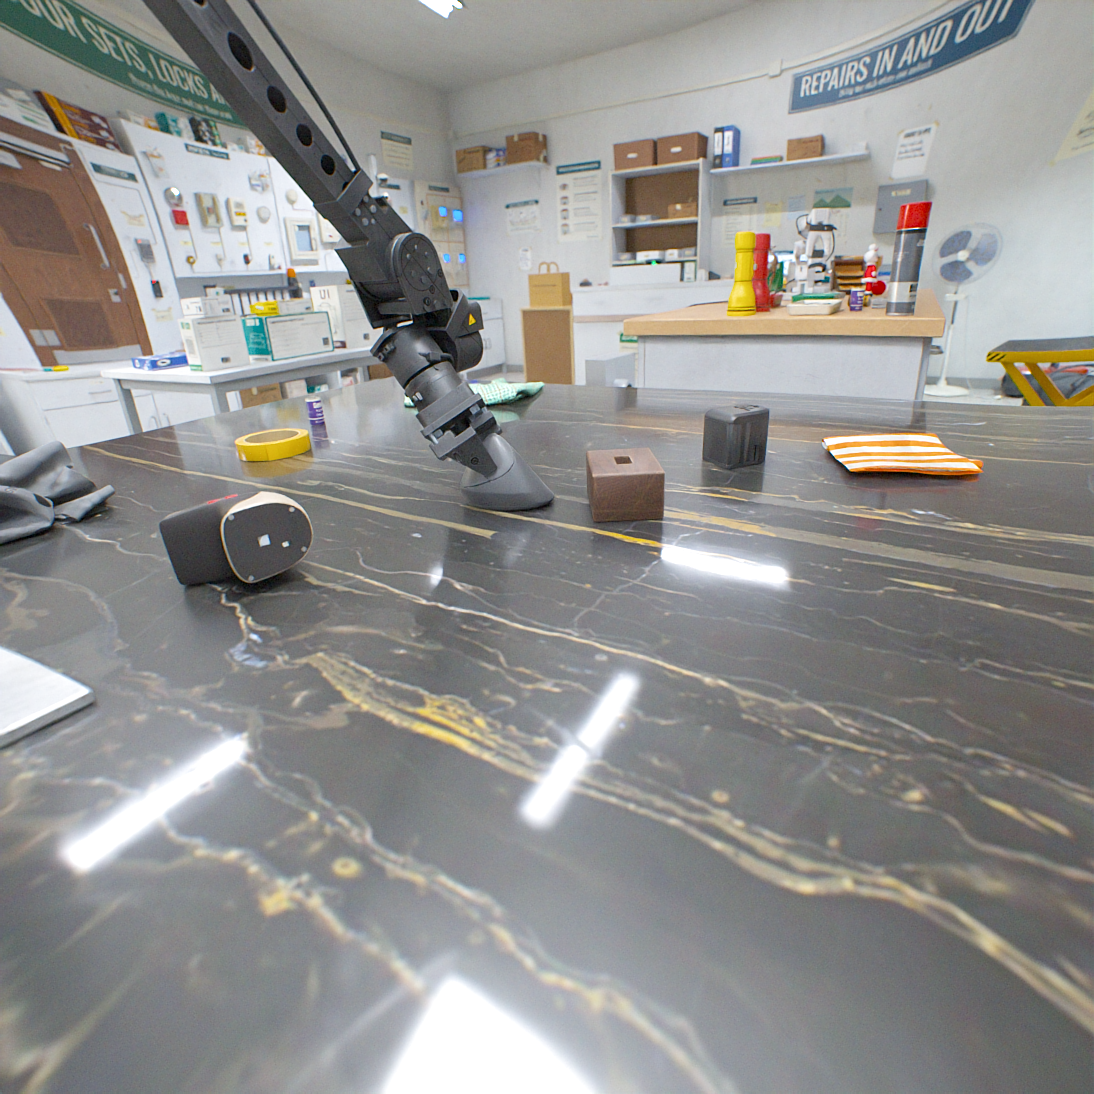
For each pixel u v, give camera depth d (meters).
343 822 0.268
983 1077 0.189
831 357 1.221
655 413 1.034
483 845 0.254
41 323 3.490
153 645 0.413
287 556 0.487
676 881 0.234
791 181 4.960
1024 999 0.204
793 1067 0.183
